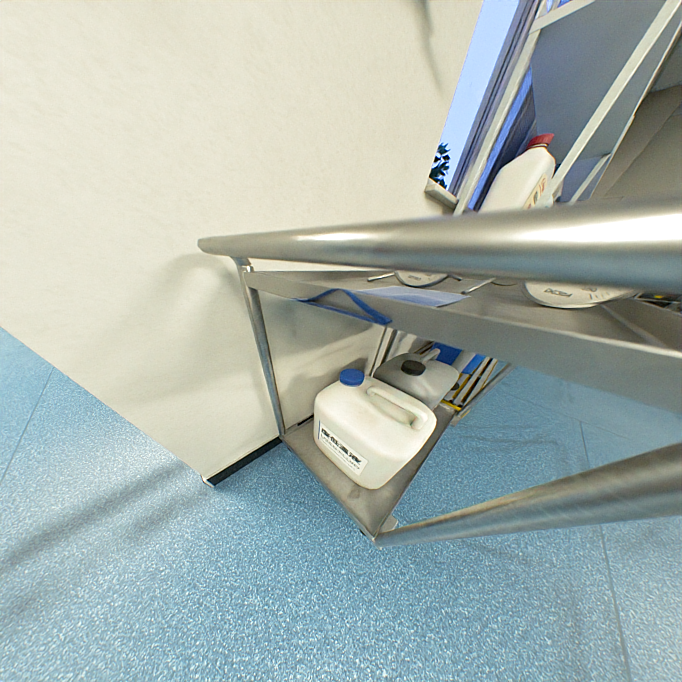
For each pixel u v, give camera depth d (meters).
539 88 0.525
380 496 0.515
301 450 0.626
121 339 0.266
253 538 0.515
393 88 0.318
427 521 0.246
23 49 0.138
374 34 0.264
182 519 0.544
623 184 2.582
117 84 0.167
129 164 0.193
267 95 0.229
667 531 0.573
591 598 0.449
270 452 0.741
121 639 0.373
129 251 0.226
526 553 0.514
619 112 0.589
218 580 0.446
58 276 0.203
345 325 0.624
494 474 0.705
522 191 0.525
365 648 0.377
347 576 0.461
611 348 0.072
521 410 1.029
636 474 0.087
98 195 0.192
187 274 0.275
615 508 0.093
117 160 0.188
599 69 0.467
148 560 0.469
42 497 0.575
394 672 0.356
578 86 0.513
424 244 0.061
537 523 0.126
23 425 0.797
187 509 0.565
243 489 0.620
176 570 0.457
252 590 0.435
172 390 0.357
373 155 0.361
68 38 0.146
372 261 0.080
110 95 0.168
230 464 0.621
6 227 0.170
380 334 0.855
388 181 0.417
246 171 0.255
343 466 0.537
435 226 0.059
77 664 0.349
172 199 0.226
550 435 0.883
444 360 1.206
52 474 0.633
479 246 0.053
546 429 0.915
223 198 0.255
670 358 0.064
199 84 0.194
